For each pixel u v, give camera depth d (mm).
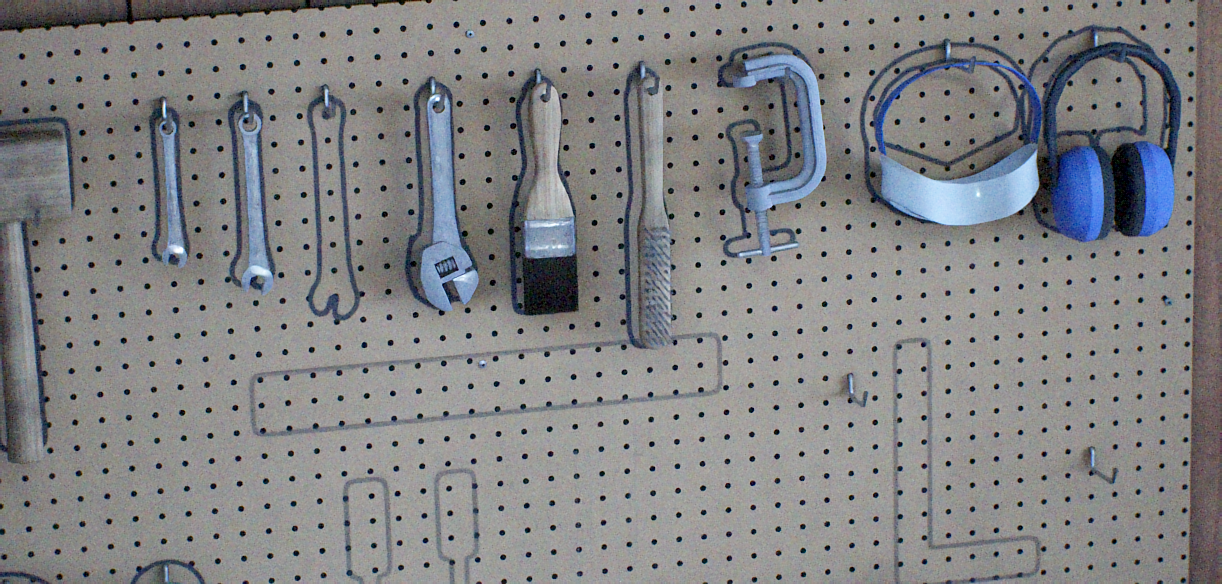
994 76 3462
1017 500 3581
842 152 3447
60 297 3317
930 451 3546
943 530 3571
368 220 3362
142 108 3289
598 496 3482
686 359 3466
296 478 3411
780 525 3531
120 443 3364
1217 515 3664
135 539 3391
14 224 3243
